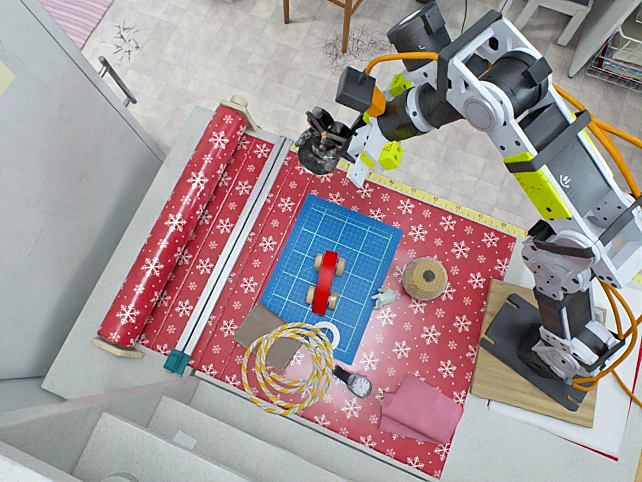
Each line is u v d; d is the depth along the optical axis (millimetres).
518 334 822
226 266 869
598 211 486
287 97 1991
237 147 946
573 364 659
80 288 902
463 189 1875
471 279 871
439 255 883
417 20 448
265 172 918
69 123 699
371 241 889
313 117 614
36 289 776
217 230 900
